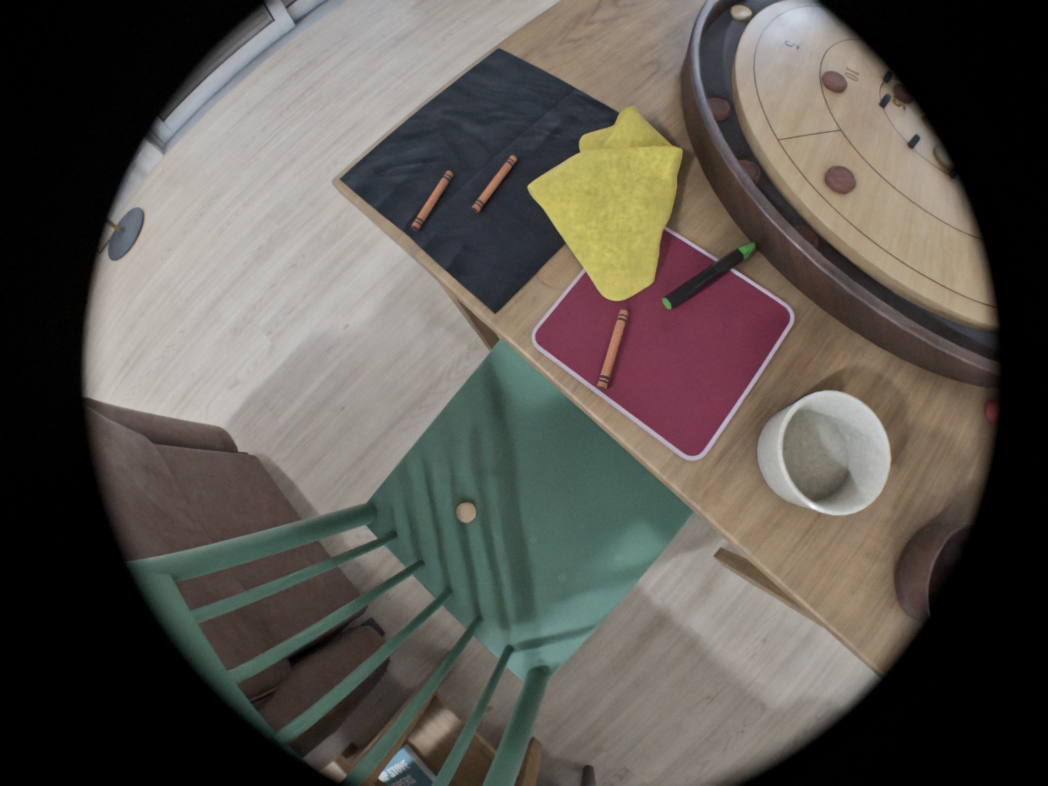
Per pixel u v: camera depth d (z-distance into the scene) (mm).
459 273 412
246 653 542
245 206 1426
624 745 880
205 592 564
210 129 1592
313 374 1212
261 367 1238
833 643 888
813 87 406
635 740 880
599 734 893
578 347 377
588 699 919
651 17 490
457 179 442
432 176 448
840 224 360
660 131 436
